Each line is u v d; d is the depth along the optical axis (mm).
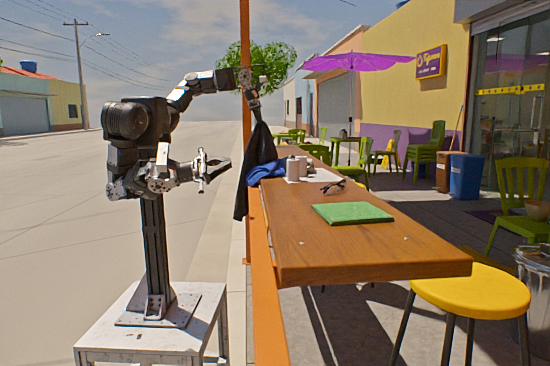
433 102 6190
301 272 548
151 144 1090
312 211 852
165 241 1252
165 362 1070
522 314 934
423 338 1842
